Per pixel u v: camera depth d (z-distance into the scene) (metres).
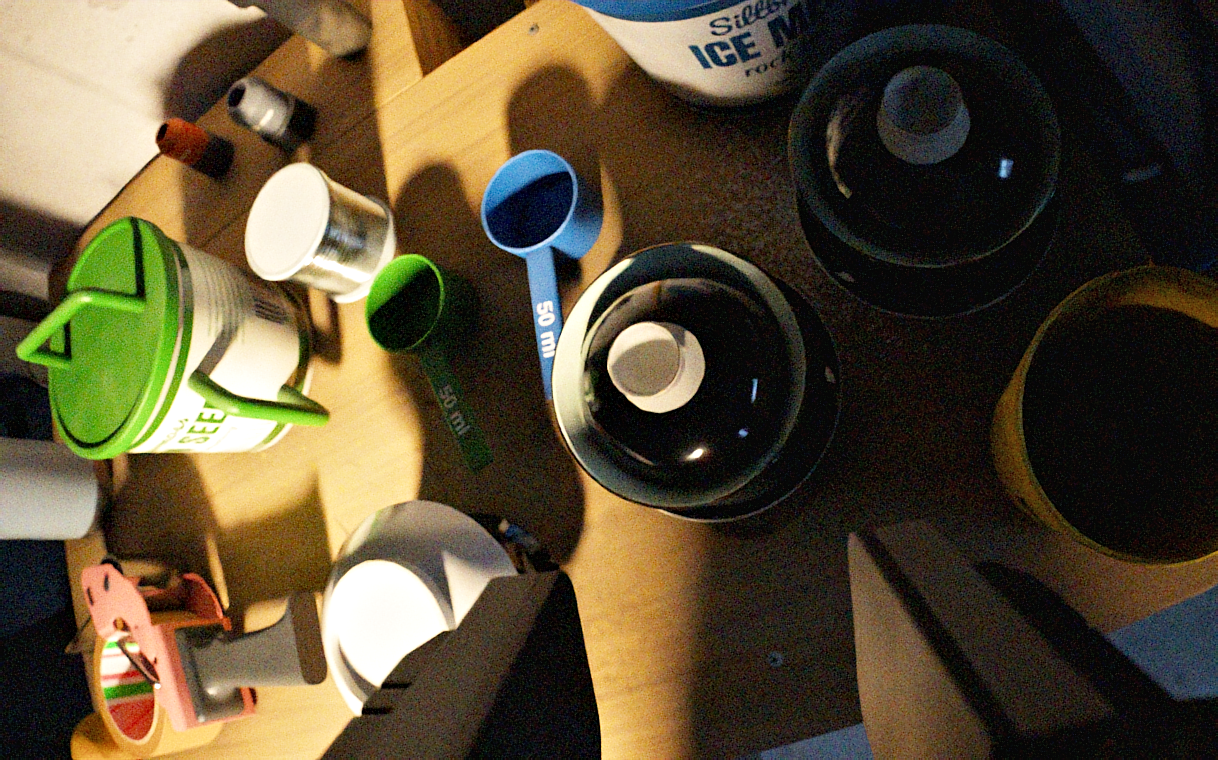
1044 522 0.220
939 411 0.294
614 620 0.340
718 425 0.252
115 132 0.551
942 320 0.298
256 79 0.442
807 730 0.295
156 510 0.503
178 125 0.477
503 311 0.391
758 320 0.259
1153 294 0.185
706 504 0.258
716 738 0.311
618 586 0.342
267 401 0.363
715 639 0.319
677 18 0.258
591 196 0.358
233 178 0.517
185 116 0.571
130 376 0.344
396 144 0.445
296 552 0.432
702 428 0.253
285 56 0.515
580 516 0.356
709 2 0.247
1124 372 0.259
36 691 2.076
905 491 0.295
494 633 0.053
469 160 0.418
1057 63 0.508
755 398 0.252
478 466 0.345
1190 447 0.220
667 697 0.324
